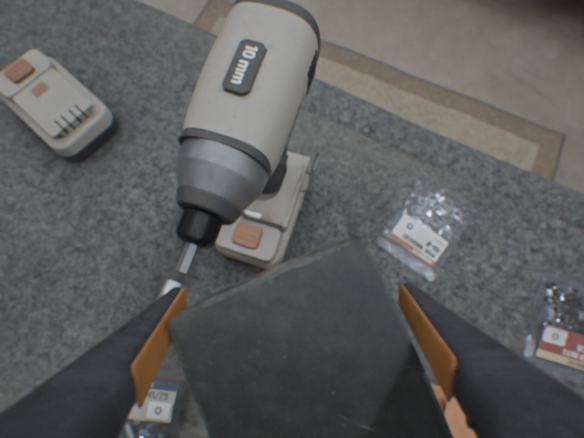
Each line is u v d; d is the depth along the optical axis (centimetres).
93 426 8.0
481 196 43.7
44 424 7.7
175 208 43.1
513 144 133.5
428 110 137.1
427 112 136.8
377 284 11.9
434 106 137.5
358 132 45.9
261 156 20.6
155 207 43.1
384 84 140.0
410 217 42.2
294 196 37.1
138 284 40.7
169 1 150.5
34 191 43.5
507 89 140.4
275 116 20.7
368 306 11.9
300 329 12.0
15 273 40.9
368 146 45.4
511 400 8.1
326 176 44.3
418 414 11.7
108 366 9.6
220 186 20.1
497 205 43.4
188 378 12.0
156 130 45.8
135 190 43.6
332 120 46.3
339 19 148.7
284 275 12.1
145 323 11.6
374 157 45.0
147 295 40.3
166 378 36.7
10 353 38.7
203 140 20.1
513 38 146.7
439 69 142.6
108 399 8.7
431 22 148.6
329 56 143.2
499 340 39.3
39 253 41.5
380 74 141.2
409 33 147.1
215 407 11.9
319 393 11.8
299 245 42.0
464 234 42.5
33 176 44.0
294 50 21.5
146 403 35.0
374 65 142.2
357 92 139.0
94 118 41.9
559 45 145.9
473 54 144.6
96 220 42.6
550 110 138.0
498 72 142.4
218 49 21.3
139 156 44.8
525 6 151.0
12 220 42.5
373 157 45.0
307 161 38.2
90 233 42.2
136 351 10.4
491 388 8.6
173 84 47.6
